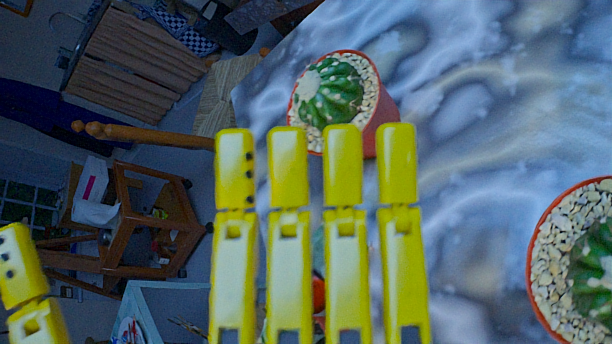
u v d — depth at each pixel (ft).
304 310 0.337
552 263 0.513
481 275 0.799
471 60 0.954
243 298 0.345
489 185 0.844
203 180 6.667
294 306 0.339
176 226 5.377
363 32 1.270
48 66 6.859
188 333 5.893
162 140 3.021
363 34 1.268
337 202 0.377
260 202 1.413
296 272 0.354
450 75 0.992
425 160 0.987
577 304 0.444
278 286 0.348
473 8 0.980
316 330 0.928
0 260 0.286
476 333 0.761
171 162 7.840
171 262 5.888
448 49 1.014
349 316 0.331
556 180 0.726
